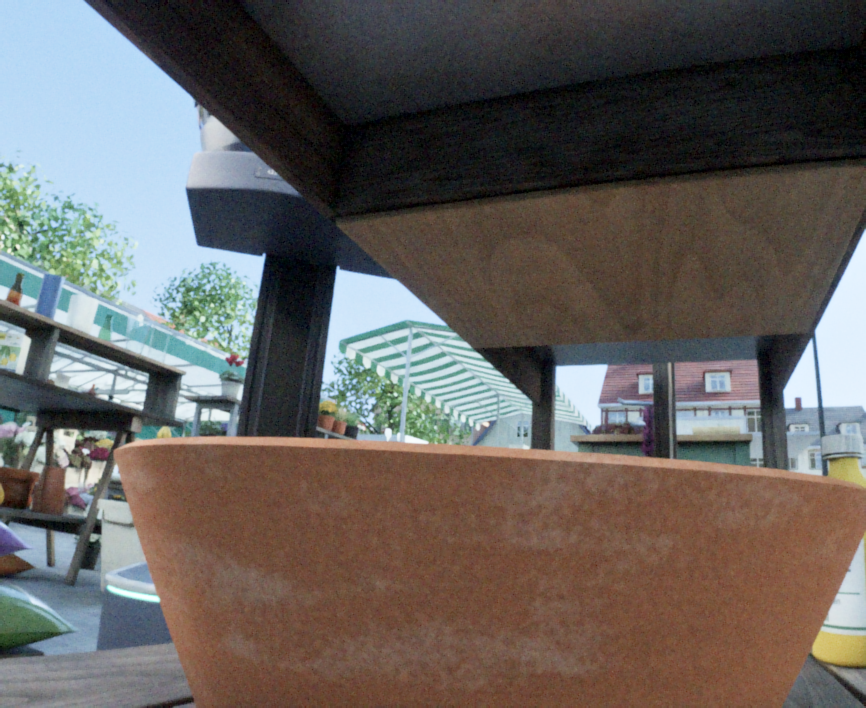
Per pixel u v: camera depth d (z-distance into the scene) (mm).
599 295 905
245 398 1267
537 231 733
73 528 2475
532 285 888
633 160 620
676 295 882
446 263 838
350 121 770
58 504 2412
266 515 176
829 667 468
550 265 820
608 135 639
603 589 162
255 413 1265
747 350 1517
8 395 2506
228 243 1313
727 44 593
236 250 1345
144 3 472
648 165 613
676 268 798
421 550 163
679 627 169
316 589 173
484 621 163
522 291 912
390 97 721
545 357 1697
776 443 1441
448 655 166
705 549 166
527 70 661
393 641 168
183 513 196
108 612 845
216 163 1109
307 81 700
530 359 1603
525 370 1551
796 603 189
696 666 174
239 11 586
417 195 705
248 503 178
